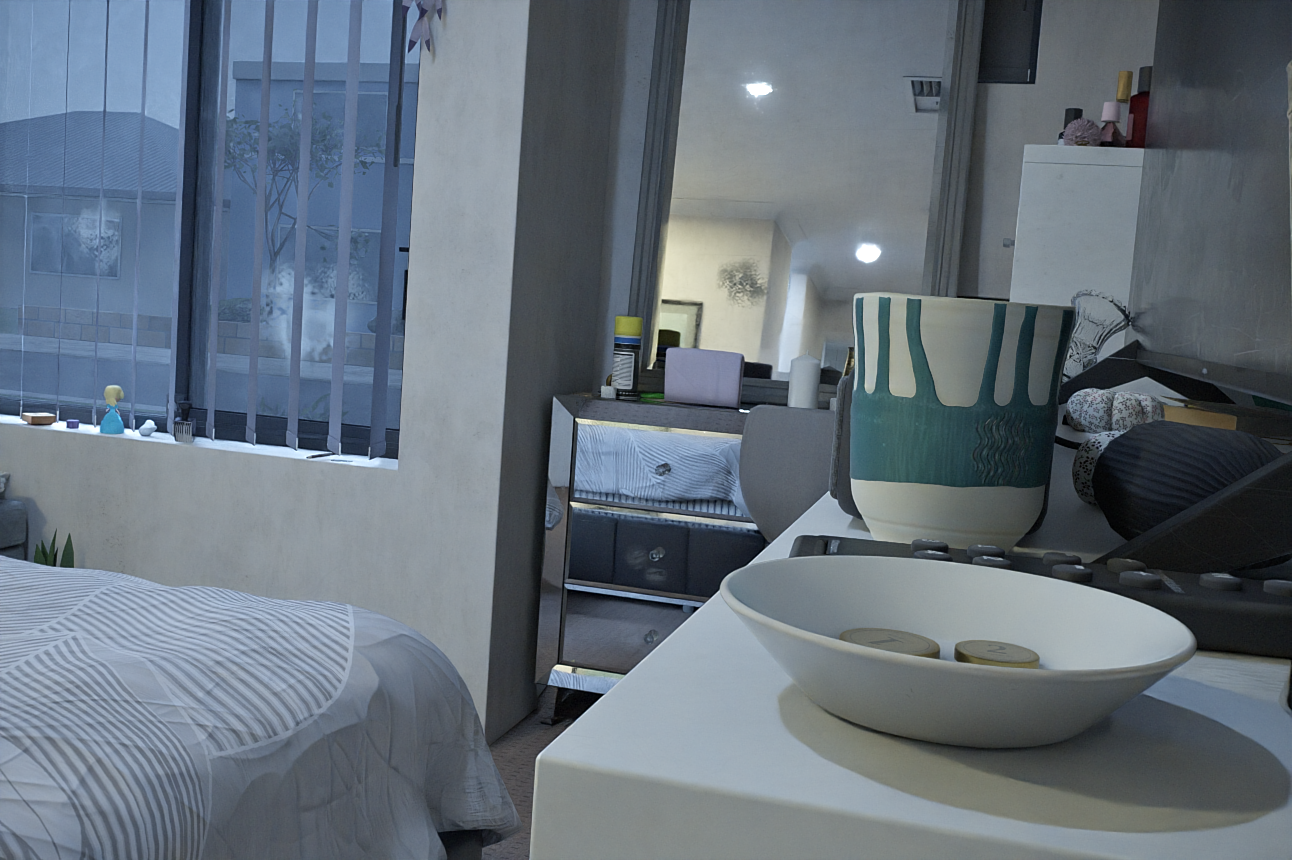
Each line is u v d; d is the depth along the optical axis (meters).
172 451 3.075
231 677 1.404
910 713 0.263
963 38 3.033
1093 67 3.001
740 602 0.284
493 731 2.948
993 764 0.263
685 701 0.290
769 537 2.429
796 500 2.328
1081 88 3.012
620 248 3.363
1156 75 1.552
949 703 0.255
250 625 1.562
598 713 0.278
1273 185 0.763
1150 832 0.232
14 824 1.035
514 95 2.761
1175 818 0.240
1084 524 0.601
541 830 0.251
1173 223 1.241
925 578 0.346
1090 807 0.242
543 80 2.859
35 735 1.159
